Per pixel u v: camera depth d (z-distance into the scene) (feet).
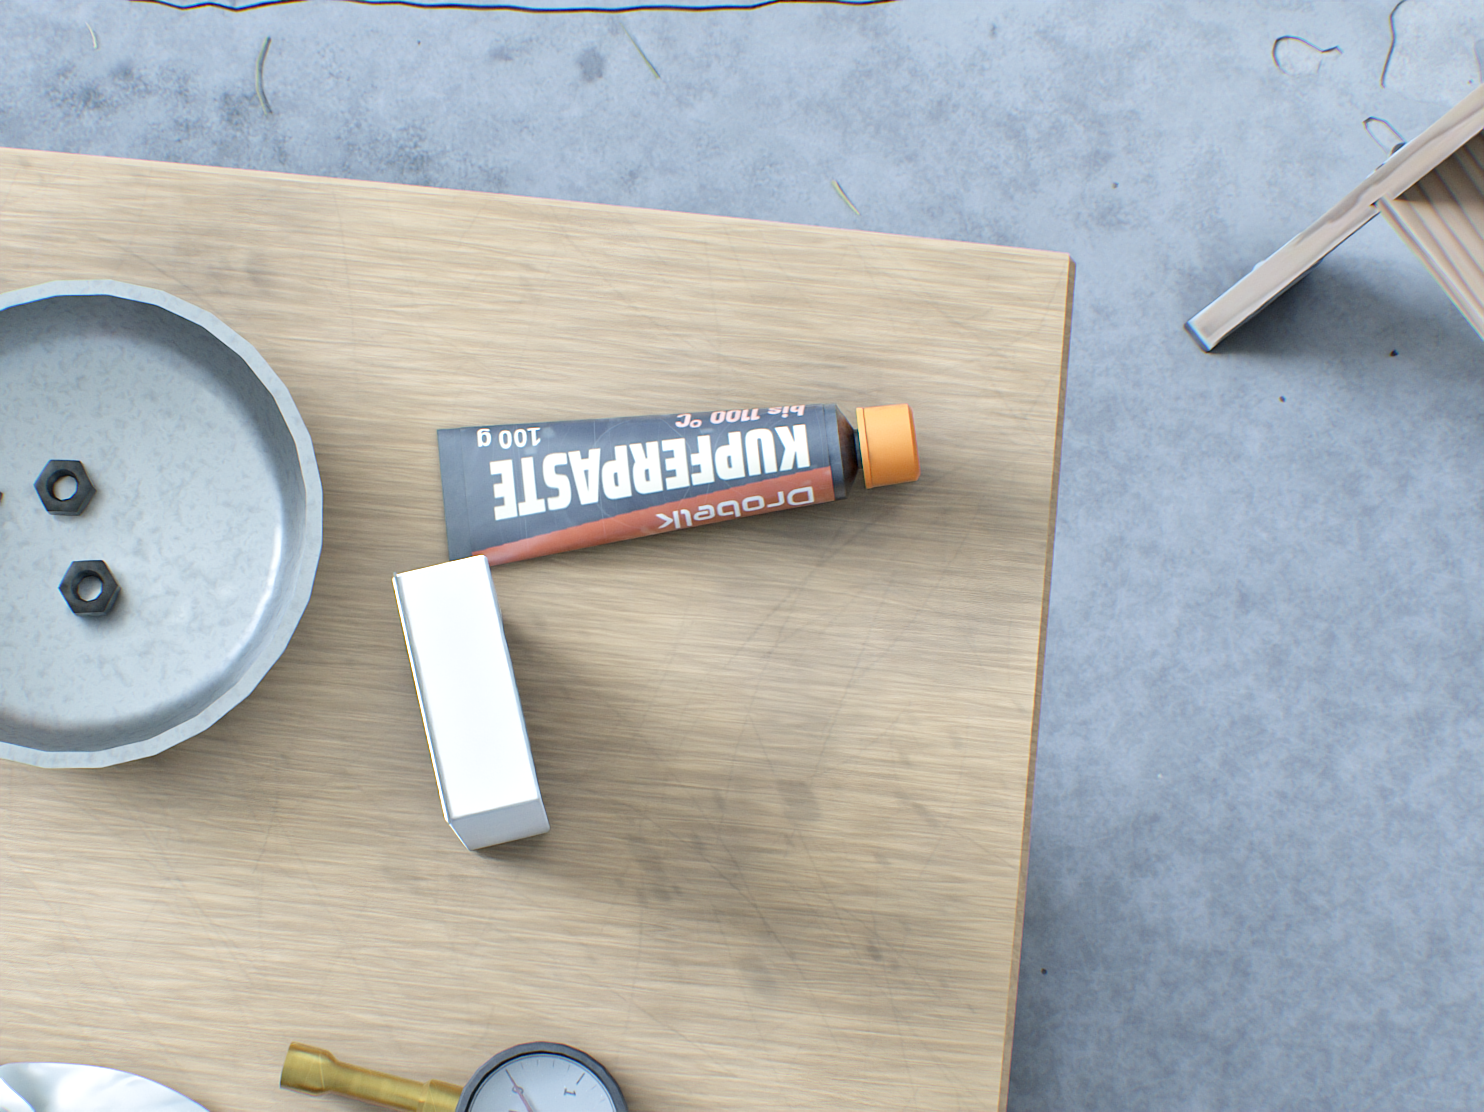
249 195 3.247
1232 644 6.145
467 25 6.352
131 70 6.343
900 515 3.190
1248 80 6.323
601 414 3.209
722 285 3.229
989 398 3.208
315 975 3.123
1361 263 6.262
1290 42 6.342
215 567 3.157
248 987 3.122
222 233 3.241
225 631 3.147
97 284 3.123
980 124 6.312
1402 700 6.125
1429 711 6.121
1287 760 6.109
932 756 3.152
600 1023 3.114
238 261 3.237
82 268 3.237
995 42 6.338
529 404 3.211
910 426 3.104
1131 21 6.344
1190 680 6.134
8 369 3.186
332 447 3.205
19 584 3.156
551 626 3.175
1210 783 6.103
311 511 3.085
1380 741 6.113
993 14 6.348
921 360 3.215
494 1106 3.043
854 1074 3.104
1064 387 3.216
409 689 3.167
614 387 3.213
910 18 6.348
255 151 6.314
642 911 3.131
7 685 3.141
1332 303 6.250
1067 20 6.345
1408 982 6.040
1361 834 6.085
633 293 3.228
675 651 3.171
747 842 3.140
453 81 6.334
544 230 3.239
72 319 3.161
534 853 3.140
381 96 6.330
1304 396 6.221
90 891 3.138
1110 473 6.199
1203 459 6.202
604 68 6.335
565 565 3.185
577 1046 3.110
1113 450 6.206
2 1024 3.118
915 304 3.224
